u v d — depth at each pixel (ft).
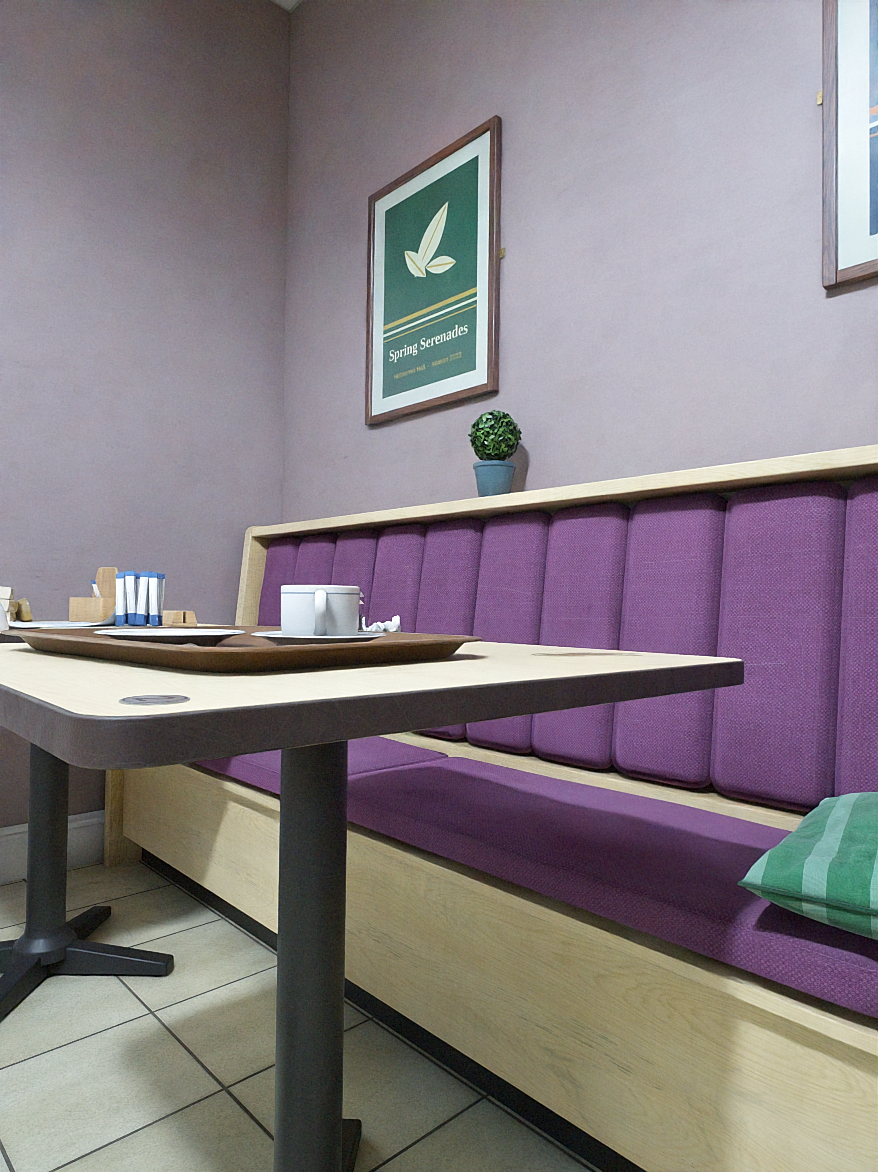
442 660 2.434
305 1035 2.600
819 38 4.454
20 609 5.720
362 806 4.287
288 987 2.618
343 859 2.704
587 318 5.649
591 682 2.004
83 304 7.310
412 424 7.124
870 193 4.183
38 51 7.049
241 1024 4.527
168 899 6.406
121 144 7.578
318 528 7.266
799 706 3.918
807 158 4.487
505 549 5.603
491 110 6.455
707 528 4.458
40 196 7.050
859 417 4.238
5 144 6.849
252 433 8.582
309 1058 2.599
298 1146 2.591
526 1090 3.469
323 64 8.429
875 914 2.322
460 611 5.886
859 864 2.448
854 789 3.665
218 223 8.311
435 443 6.876
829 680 3.867
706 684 2.432
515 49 6.266
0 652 2.540
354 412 7.820
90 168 7.367
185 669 1.989
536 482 5.976
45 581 7.051
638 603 4.716
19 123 6.931
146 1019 4.568
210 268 8.240
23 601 5.756
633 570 4.789
